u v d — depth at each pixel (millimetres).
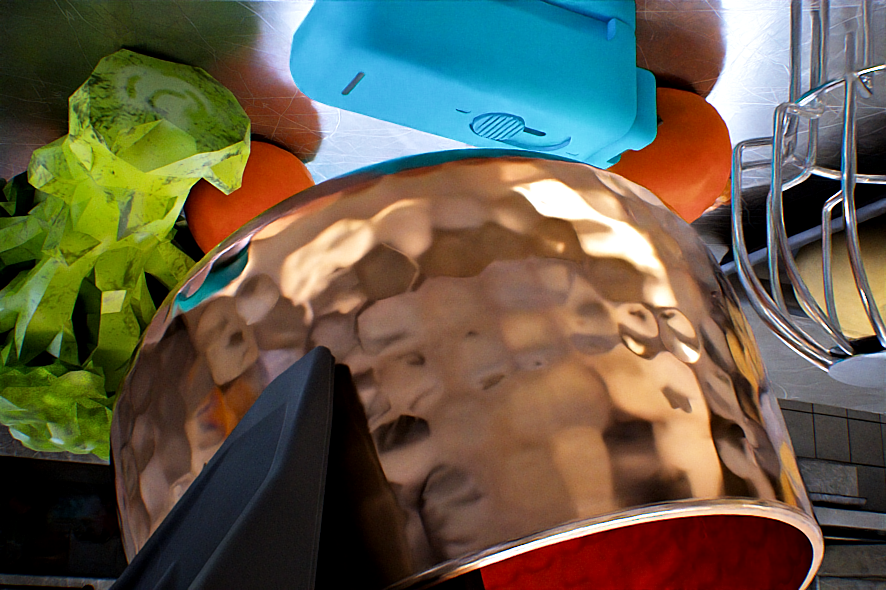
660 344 153
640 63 324
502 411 139
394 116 271
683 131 317
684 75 330
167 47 329
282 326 151
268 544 106
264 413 136
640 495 136
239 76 346
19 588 1504
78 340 382
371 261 152
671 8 292
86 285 366
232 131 328
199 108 326
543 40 260
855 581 2903
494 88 254
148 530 161
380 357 144
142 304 390
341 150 402
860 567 2612
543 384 142
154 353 167
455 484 134
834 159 387
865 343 230
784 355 705
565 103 262
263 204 378
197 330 160
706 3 289
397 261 152
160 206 328
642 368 148
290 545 108
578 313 150
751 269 246
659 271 163
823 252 294
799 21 266
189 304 164
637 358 149
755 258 446
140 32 321
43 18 316
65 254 338
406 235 154
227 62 337
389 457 137
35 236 365
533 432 138
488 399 140
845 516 2296
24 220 370
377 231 155
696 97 329
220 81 350
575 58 264
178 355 162
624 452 139
